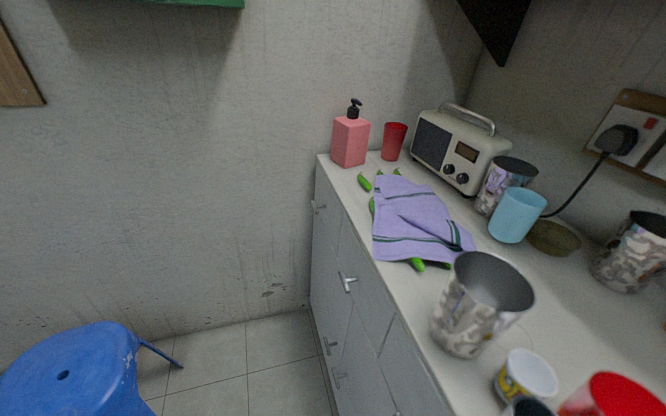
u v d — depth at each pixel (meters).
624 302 0.457
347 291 0.557
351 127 0.700
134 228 0.831
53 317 0.948
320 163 0.800
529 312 0.430
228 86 0.672
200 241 0.928
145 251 0.891
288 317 1.305
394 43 0.719
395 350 0.450
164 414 0.974
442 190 0.712
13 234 0.742
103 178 0.720
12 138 0.615
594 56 0.551
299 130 0.790
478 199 0.631
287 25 0.631
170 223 0.855
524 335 0.397
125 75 0.604
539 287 0.471
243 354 1.156
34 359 0.694
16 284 0.834
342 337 0.775
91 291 0.927
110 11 0.537
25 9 0.505
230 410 0.996
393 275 0.472
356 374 0.682
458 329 0.333
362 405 0.662
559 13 0.601
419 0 0.675
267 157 0.813
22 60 0.541
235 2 0.465
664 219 0.453
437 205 0.614
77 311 0.962
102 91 0.609
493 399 0.328
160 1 0.439
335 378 0.760
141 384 1.044
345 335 0.742
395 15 0.681
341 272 0.593
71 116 0.621
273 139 0.785
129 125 0.664
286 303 1.275
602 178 0.560
